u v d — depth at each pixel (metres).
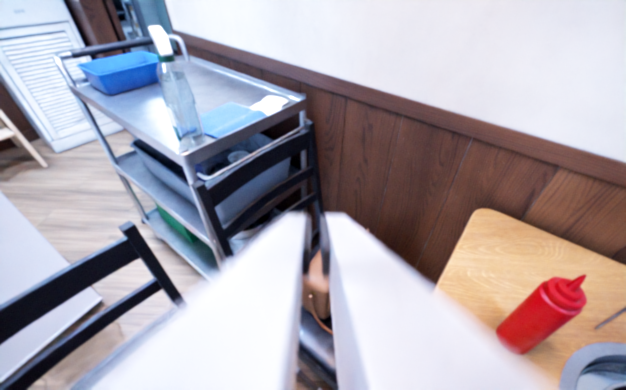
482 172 0.766
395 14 0.696
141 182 1.130
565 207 0.686
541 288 0.422
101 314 0.548
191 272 1.417
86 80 1.028
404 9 0.678
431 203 0.919
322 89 0.954
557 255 0.664
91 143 2.269
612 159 0.582
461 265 0.633
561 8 0.520
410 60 0.730
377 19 0.728
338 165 1.094
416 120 0.805
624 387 0.486
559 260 0.653
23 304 0.445
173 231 1.387
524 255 0.660
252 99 0.982
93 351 1.130
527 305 0.443
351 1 0.745
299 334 0.766
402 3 0.674
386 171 0.965
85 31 1.947
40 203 1.742
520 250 0.671
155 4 3.796
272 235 0.070
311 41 0.882
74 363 1.096
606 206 0.634
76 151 2.177
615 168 0.586
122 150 2.210
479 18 0.600
